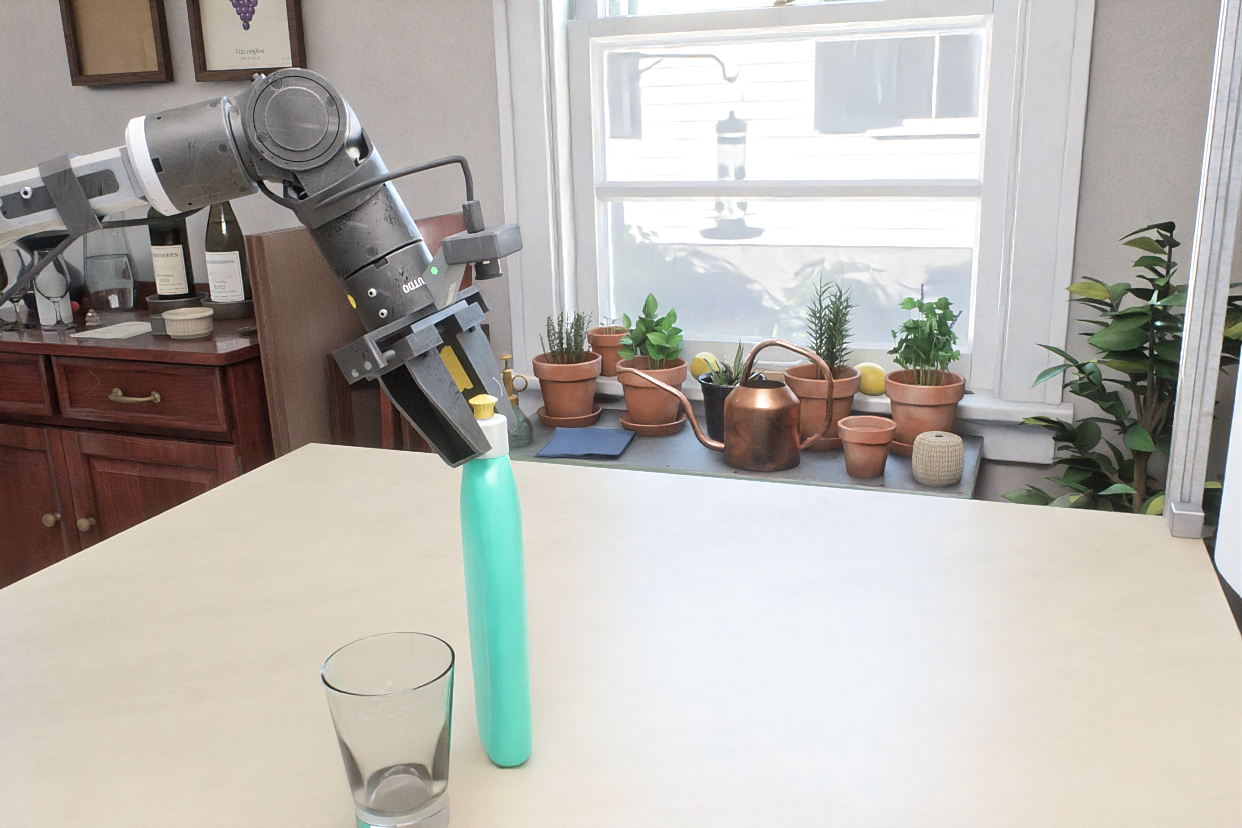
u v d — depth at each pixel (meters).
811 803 0.667
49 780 0.714
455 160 0.618
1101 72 1.712
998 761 0.704
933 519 1.120
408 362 0.625
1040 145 1.755
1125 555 1.017
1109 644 0.851
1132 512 1.510
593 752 0.727
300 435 1.943
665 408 1.942
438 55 2.111
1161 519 1.102
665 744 0.734
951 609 0.919
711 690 0.801
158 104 2.381
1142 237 1.573
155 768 0.724
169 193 0.628
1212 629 0.871
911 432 1.784
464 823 0.658
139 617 0.949
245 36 2.237
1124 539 1.054
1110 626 0.881
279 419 1.916
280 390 1.897
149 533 1.146
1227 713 0.751
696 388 2.042
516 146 2.085
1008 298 1.851
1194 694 0.776
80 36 2.390
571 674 0.830
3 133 2.564
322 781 0.704
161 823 0.666
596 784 0.692
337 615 0.941
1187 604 0.915
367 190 0.631
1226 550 0.960
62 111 2.483
